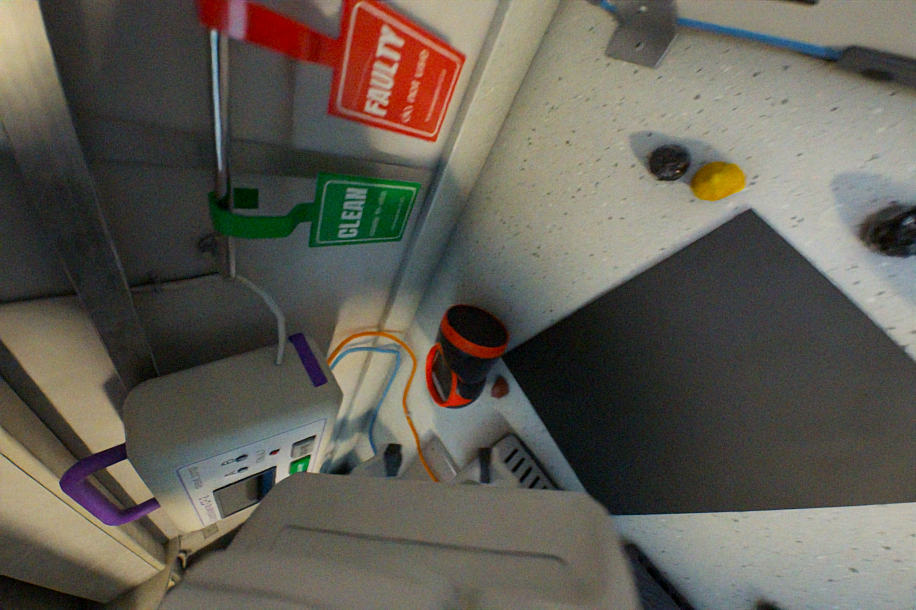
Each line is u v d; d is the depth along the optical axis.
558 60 0.296
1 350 0.195
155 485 0.221
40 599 0.359
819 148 0.188
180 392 0.240
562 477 0.378
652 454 0.292
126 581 0.460
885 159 0.169
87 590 0.399
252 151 0.216
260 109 0.204
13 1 0.102
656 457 0.290
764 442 0.229
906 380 0.175
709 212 0.234
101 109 0.155
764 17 0.165
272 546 0.137
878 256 0.178
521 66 0.309
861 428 0.191
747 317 0.226
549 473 0.392
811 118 0.188
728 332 0.235
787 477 0.222
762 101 0.202
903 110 0.161
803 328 0.205
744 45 0.203
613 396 0.311
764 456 0.231
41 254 0.178
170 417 0.224
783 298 0.210
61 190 0.145
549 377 0.363
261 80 0.193
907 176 0.165
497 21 0.266
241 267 0.277
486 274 0.412
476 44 0.276
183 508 0.264
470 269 0.431
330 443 0.780
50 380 0.229
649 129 0.253
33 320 0.197
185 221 0.220
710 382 0.249
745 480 0.242
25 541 0.265
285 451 0.291
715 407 0.249
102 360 0.248
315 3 0.184
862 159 0.176
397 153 0.303
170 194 0.203
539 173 0.332
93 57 0.142
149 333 0.260
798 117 0.192
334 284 0.376
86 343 0.230
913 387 0.173
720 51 0.213
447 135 0.330
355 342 0.508
